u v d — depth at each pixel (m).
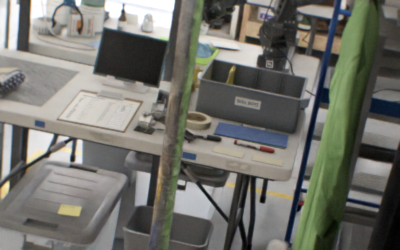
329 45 3.335
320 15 4.947
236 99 3.117
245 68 3.331
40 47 3.597
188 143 2.910
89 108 3.037
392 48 2.635
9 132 4.607
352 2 6.894
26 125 2.927
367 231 3.301
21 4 3.450
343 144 1.043
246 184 3.398
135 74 3.272
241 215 3.405
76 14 3.977
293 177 4.663
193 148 2.879
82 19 3.543
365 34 1.082
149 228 3.288
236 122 3.150
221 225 4.051
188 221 3.253
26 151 3.501
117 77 3.278
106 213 3.278
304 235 1.230
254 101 3.109
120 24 3.880
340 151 1.056
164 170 1.364
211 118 3.146
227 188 4.415
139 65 3.274
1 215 3.136
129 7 7.191
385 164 5.028
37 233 3.115
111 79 3.287
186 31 1.267
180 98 1.311
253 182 3.811
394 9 3.092
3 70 3.244
